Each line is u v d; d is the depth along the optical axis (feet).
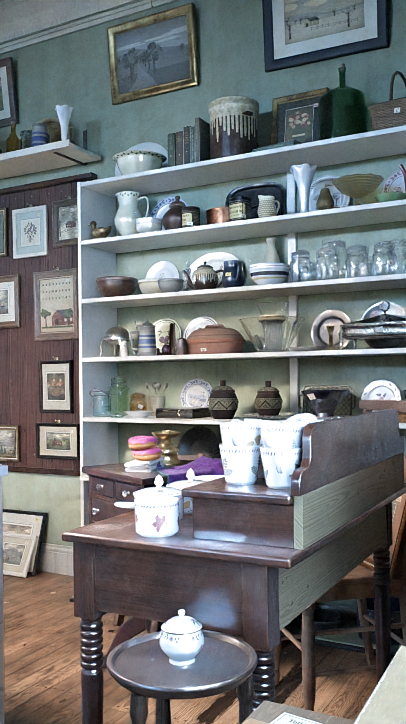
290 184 10.525
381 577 6.181
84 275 11.302
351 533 5.258
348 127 10.179
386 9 9.800
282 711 2.945
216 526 4.199
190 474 5.118
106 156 12.190
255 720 2.870
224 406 10.126
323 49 10.274
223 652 3.755
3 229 13.114
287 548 3.983
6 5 12.796
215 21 11.211
